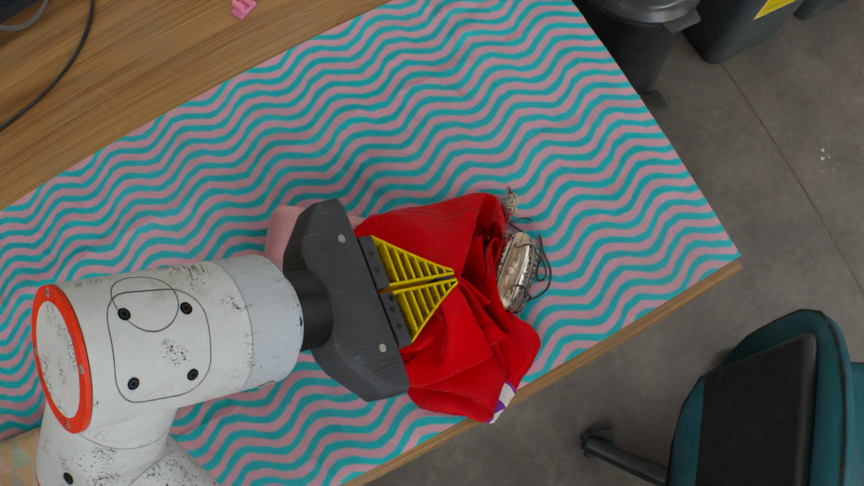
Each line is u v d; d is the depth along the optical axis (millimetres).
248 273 426
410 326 537
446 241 634
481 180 709
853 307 1414
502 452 1361
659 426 1366
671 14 1179
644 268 686
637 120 719
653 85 1516
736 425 664
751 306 1420
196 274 406
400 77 737
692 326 1413
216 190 710
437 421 655
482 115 726
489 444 1365
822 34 1578
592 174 710
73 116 737
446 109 728
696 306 1422
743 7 1303
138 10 768
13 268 695
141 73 747
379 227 618
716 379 757
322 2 763
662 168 706
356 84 737
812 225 1460
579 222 698
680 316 1418
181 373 377
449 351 607
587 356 668
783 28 1581
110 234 700
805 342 526
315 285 469
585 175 710
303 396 661
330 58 744
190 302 388
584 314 677
